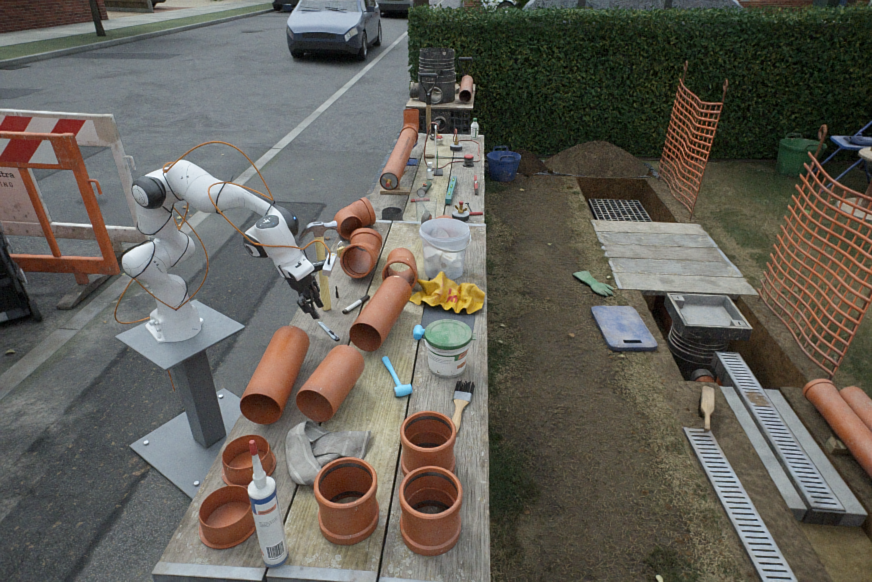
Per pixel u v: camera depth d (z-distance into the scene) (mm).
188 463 2326
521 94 5803
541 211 4774
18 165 3126
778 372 3116
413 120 3868
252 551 1147
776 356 3141
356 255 2241
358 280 2129
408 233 2509
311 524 1202
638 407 2659
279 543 1088
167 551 1148
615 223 4571
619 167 5576
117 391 2731
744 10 5370
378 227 2564
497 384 2799
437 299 1970
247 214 4665
